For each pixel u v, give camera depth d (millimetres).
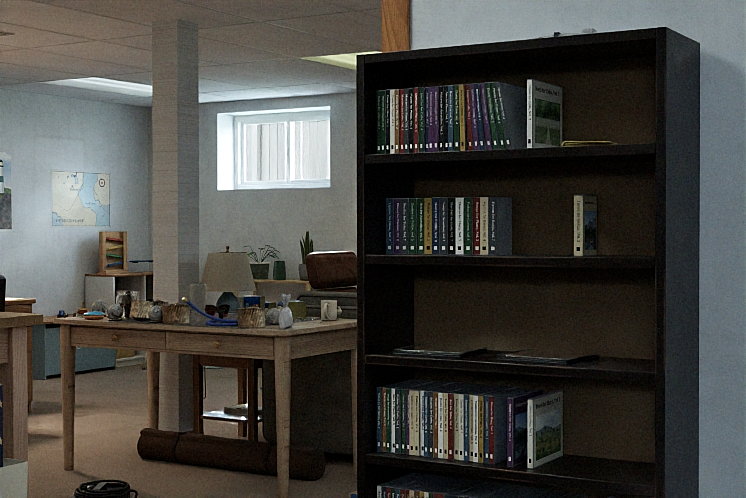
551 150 2042
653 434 2154
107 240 10310
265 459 5654
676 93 1983
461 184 2347
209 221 10589
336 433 5888
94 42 7137
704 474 2131
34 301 7641
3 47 7332
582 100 2214
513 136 2287
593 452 2214
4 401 3986
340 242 9873
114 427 7075
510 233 2294
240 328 5202
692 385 2078
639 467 2116
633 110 2163
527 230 2276
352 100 9789
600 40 1993
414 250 2264
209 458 5833
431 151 2200
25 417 4011
